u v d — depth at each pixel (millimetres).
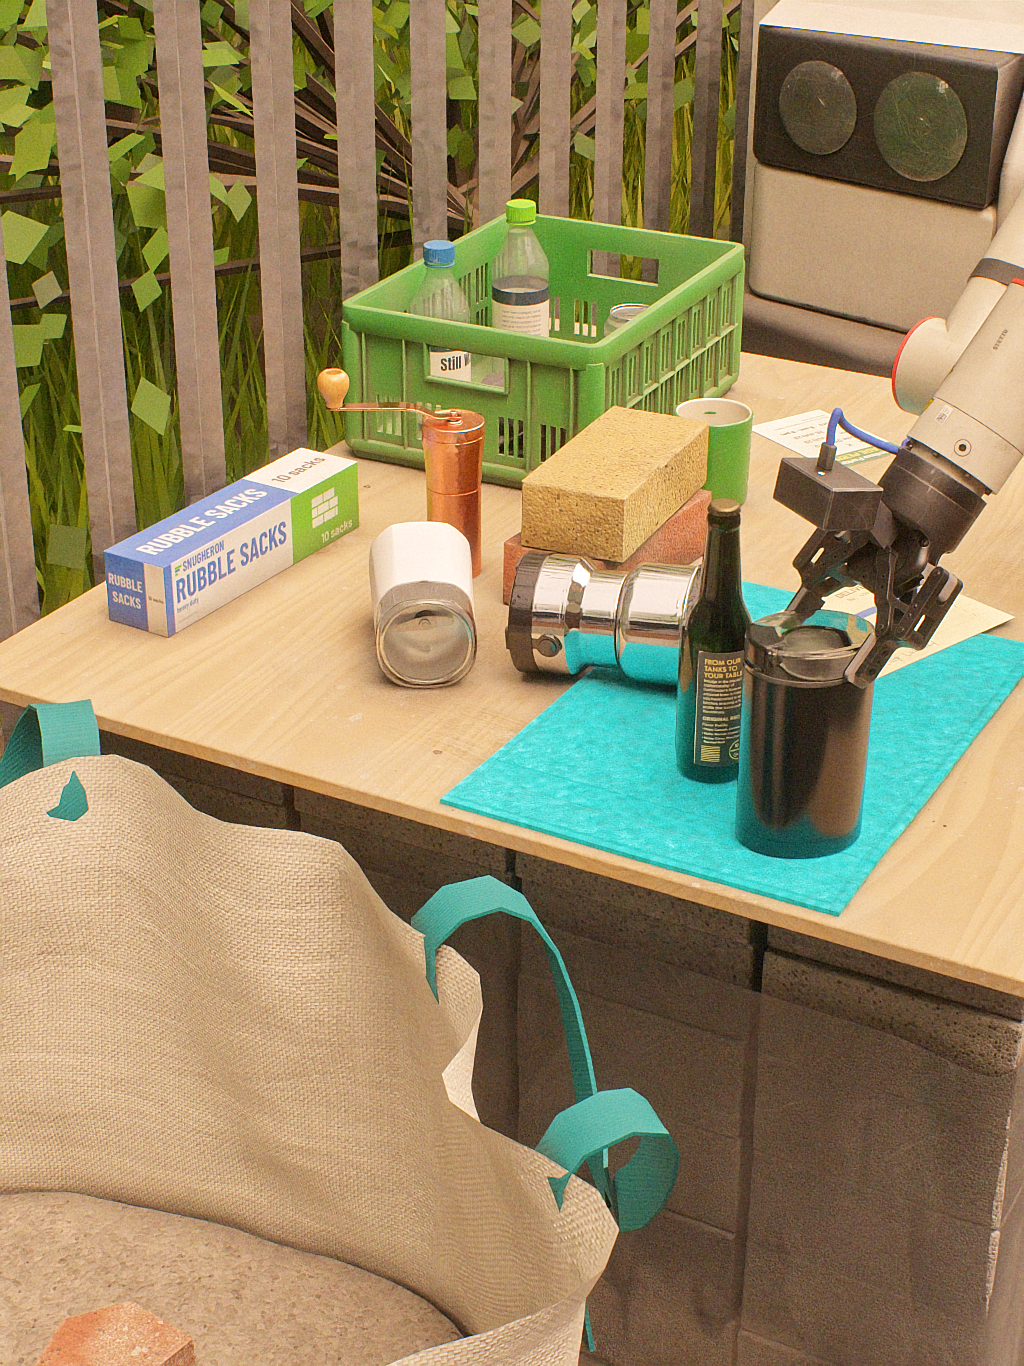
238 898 1750
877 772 1888
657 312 2422
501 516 2363
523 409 2382
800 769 1730
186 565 2109
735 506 1779
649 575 1976
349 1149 1836
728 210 5995
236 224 5371
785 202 3004
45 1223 1938
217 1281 1876
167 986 1851
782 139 2967
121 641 2106
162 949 1842
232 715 1981
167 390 4208
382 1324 1838
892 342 2935
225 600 2174
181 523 2168
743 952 1893
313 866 1726
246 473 4273
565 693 2009
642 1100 1507
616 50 3056
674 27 3181
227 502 2213
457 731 1958
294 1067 1805
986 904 1723
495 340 2355
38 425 3886
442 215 2745
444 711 1989
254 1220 1926
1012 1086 1808
